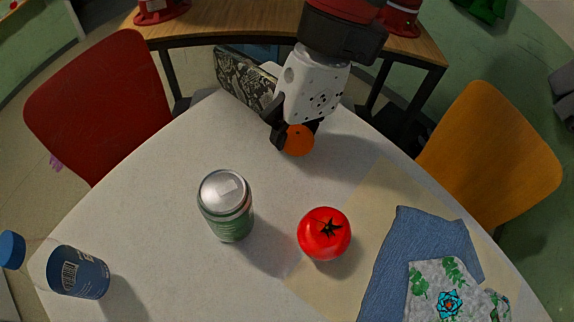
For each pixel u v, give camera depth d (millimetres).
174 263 369
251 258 378
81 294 265
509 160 532
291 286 366
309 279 371
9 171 1216
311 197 417
